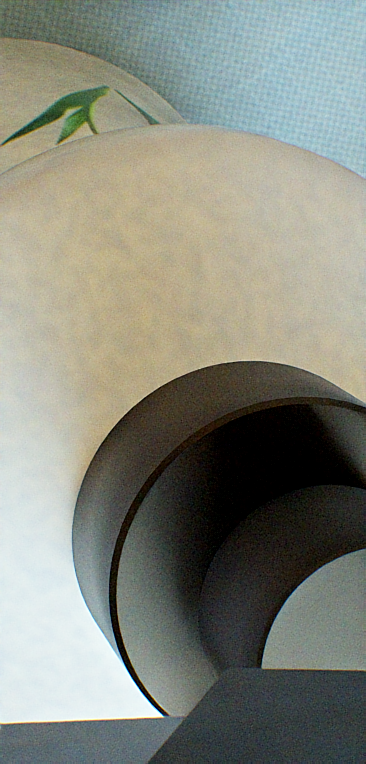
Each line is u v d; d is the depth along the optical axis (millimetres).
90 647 184
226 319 181
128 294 182
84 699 189
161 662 165
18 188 187
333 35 310
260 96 312
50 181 187
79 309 182
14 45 287
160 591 164
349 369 185
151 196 186
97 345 180
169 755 76
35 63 278
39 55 283
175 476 162
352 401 167
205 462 163
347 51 311
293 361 181
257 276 184
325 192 192
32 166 190
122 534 162
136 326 180
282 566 147
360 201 194
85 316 181
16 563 183
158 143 189
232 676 93
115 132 194
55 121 250
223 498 164
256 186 189
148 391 178
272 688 90
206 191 187
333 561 144
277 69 311
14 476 181
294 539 149
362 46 311
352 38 310
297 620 145
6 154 240
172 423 167
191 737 79
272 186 190
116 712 190
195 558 164
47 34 309
